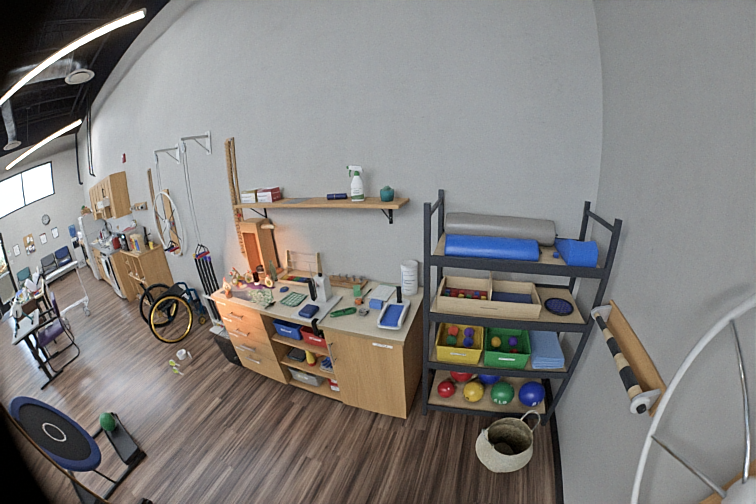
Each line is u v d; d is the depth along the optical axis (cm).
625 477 53.6
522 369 139.6
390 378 143.9
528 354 134.1
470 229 139.2
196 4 127.8
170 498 68.0
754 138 22.4
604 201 121.7
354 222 175.5
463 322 132.1
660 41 47.9
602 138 118.4
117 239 244.6
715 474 17.9
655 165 71.9
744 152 27.1
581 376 124.9
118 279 257.6
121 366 154.6
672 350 55.8
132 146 218.1
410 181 156.5
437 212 159.7
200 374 181.2
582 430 103.2
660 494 32.6
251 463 117.0
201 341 223.8
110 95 202.6
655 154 70.9
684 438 36.0
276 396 176.5
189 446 112.1
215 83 158.8
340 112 149.6
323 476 119.4
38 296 110.6
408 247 172.8
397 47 126.8
